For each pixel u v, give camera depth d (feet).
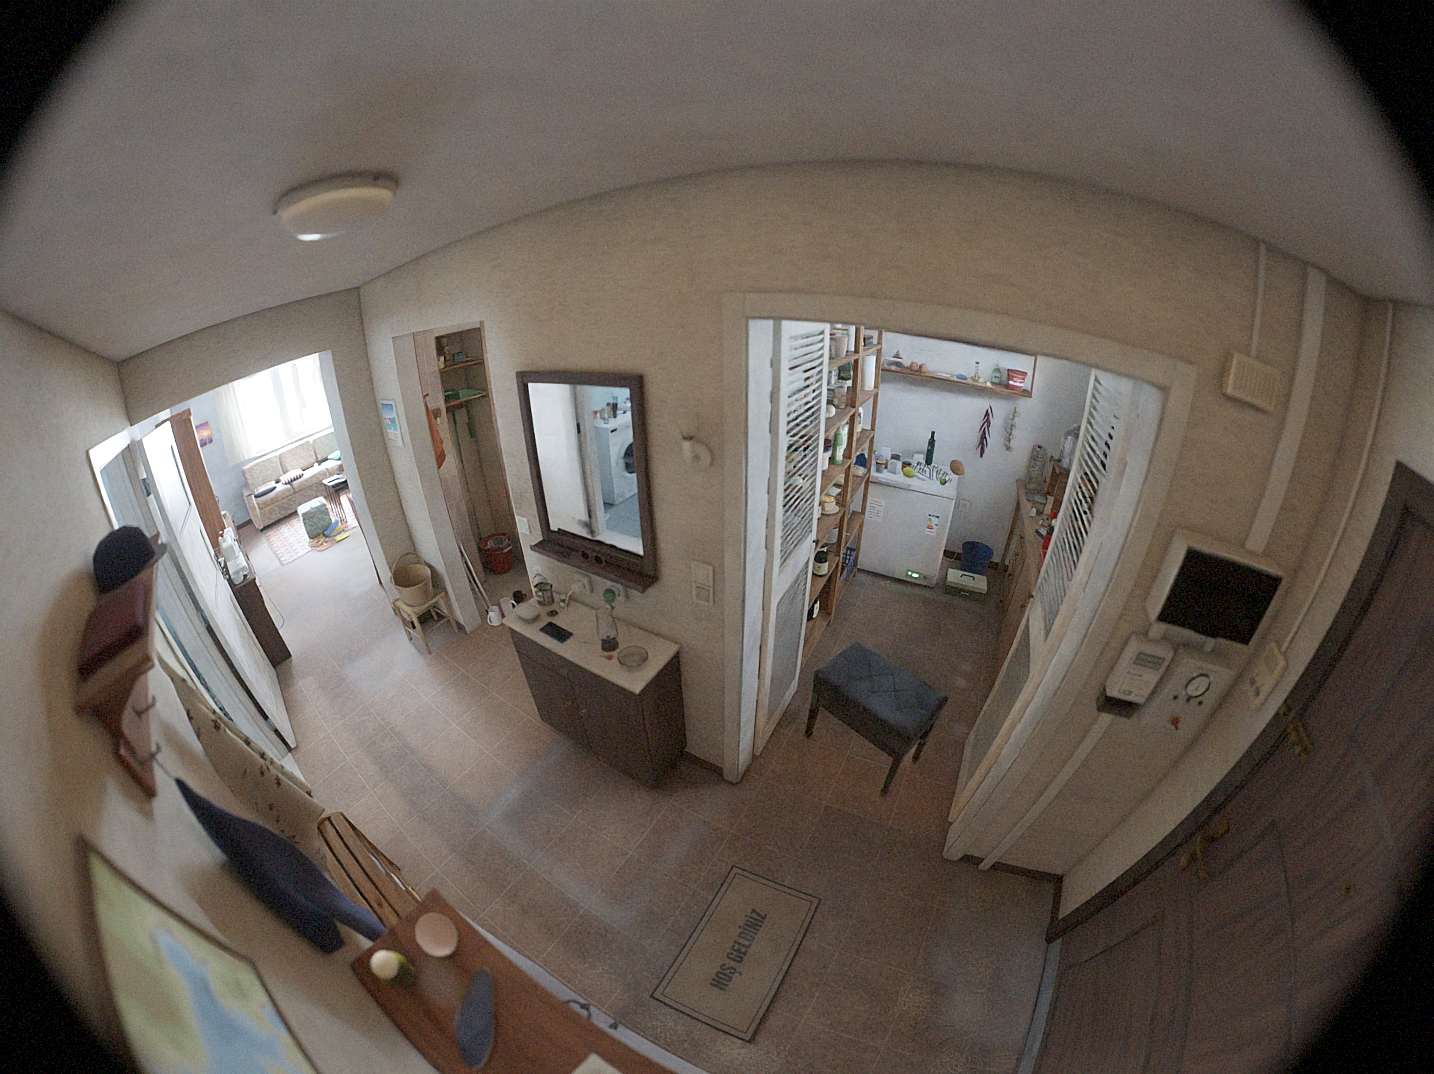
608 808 6.568
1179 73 0.514
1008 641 7.867
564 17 0.944
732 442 4.435
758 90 1.709
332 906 2.075
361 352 7.654
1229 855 1.619
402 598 9.164
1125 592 2.979
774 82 1.604
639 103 1.844
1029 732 4.045
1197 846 1.982
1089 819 3.920
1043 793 4.149
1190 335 2.014
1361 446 1.075
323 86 0.846
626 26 1.067
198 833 1.331
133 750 1.050
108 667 0.954
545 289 4.813
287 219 1.788
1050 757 3.966
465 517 11.184
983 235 2.612
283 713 6.972
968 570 11.559
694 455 4.675
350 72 0.846
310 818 3.148
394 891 3.454
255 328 5.462
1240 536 2.213
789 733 7.887
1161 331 2.150
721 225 3.572
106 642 0.989
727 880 5.483
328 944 1.742
